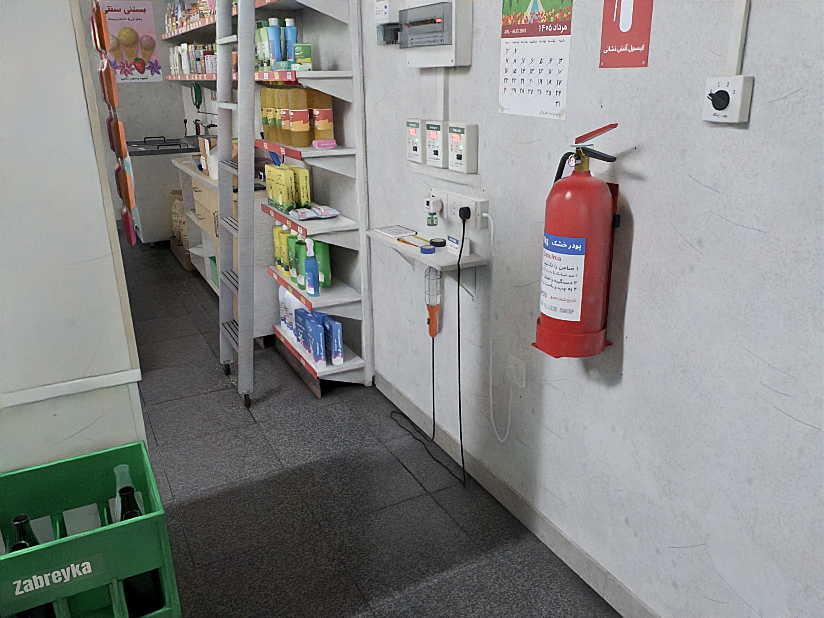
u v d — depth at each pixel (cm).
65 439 133.6
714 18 129.5
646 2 143.0
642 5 144.0
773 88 121.3
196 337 384.0
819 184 116.8
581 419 186.5
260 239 348.7
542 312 165.2
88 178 122.0
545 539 210.7
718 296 139.4
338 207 322.4
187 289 471.4
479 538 214.7
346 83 274.7
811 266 120.6
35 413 129.6
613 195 160.8
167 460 261.1
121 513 143.4
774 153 123.2
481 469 240.2
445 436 261.7
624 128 154.7
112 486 136.1
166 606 124.6
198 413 297.3
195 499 236.6
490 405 224.9
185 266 517.1
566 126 172.1
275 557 207.5
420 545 211.8
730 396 140.8
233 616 185.2
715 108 128.6
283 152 292.7
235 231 281.8
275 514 227.9
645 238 154.5
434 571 200.7
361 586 195.3
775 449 133.4
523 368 206.3
